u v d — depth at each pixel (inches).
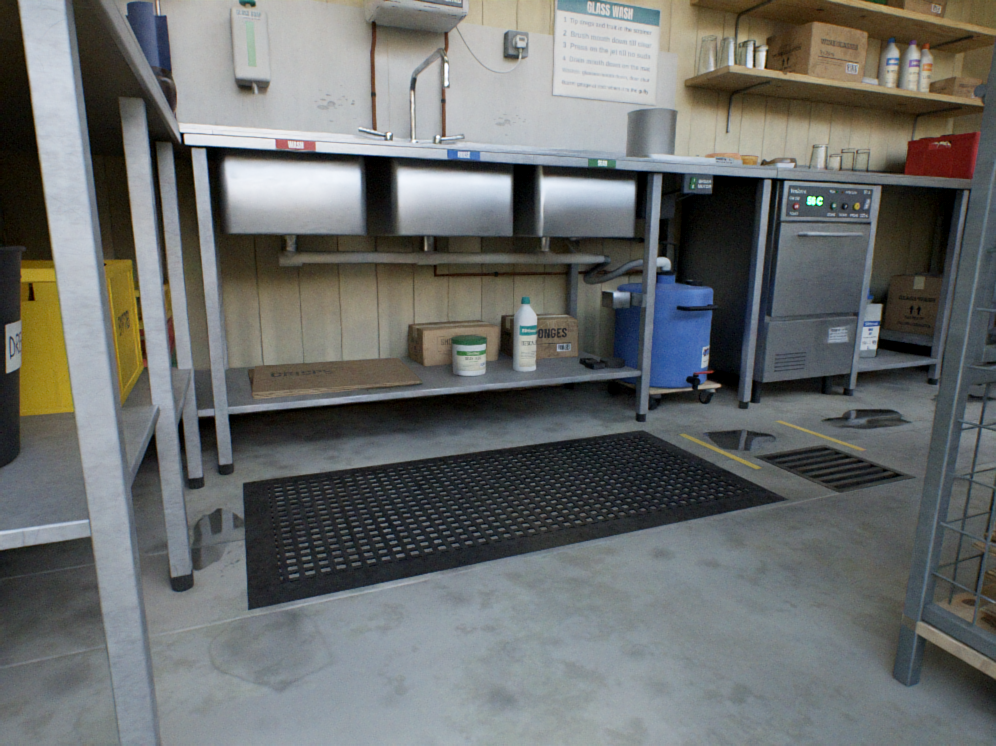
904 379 115.53
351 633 40.54
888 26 112.49
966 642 32.81
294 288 88.03
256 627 41.09
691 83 103.95
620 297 84.96
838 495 62.96
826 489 64.45
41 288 40.87
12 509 25.85
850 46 104.54
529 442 78.52
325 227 67.65
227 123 80.77
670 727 32.95
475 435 81.13
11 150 72.31
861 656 38.67
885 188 116.78
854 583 46.87
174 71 77.46
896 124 126.51
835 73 104.42
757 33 109.44
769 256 91.65
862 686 36.08
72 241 21.76
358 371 80.91
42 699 34.60
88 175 21.88
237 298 85.43
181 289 59.21
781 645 39.66
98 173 76.61
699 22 104.59
